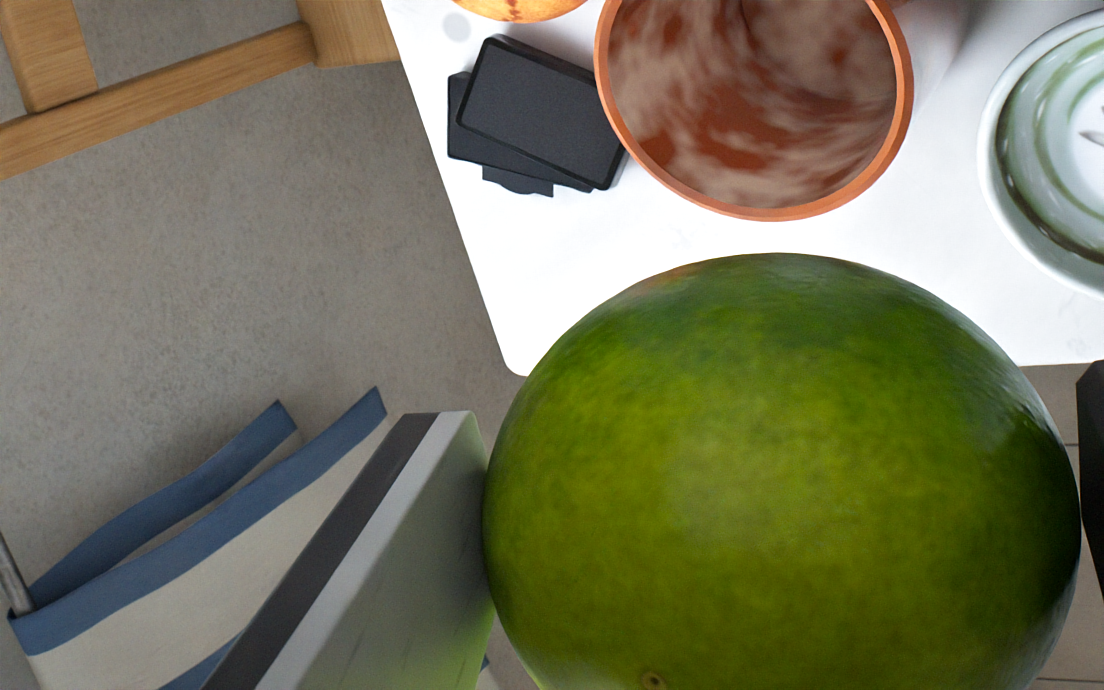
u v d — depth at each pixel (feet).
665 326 0.335
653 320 0.340
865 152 0.982
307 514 2.775
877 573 0.272
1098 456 0.297
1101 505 0.298
